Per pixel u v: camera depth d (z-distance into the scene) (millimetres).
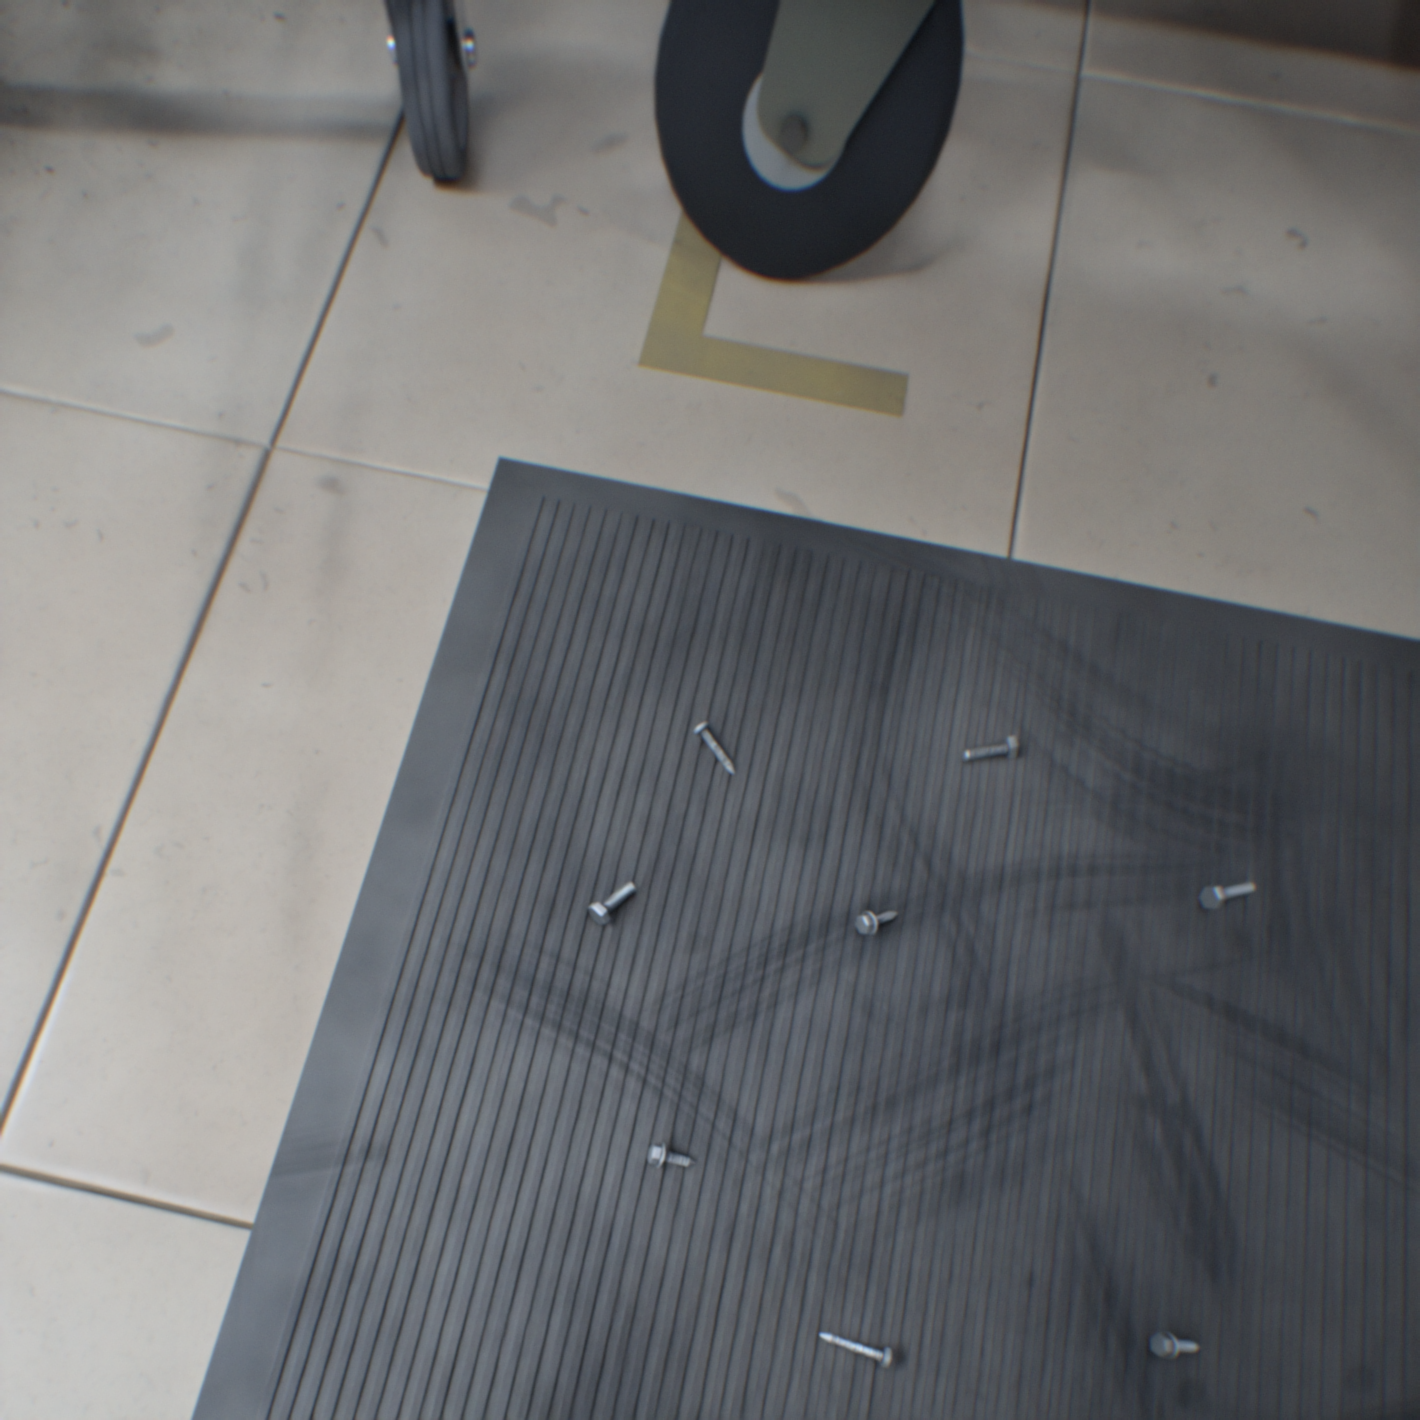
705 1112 386
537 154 527
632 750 428
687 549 456
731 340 494
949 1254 372
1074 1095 391
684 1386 358
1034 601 451
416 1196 375
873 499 471
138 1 552
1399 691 442
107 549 454
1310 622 456
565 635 441
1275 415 490
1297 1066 395
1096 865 418
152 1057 391
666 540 457
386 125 531
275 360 486
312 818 420
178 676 440
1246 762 432
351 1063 388
